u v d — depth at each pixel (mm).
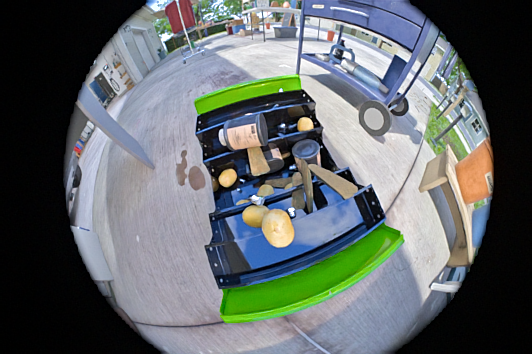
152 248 333
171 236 372
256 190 466
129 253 286
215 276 183
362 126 610
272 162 415
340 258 220
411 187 463
